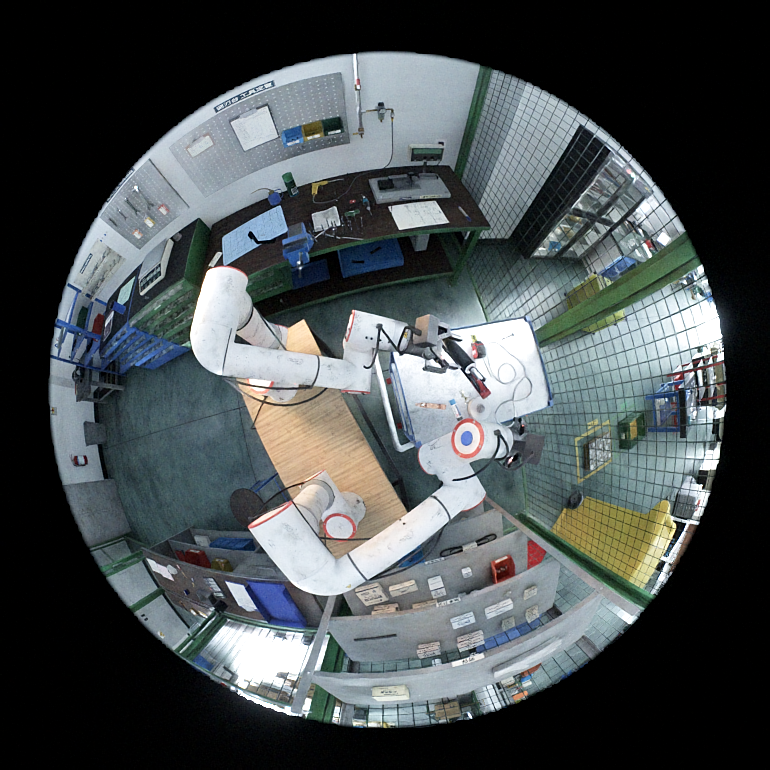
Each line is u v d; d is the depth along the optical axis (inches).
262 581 37.00
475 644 21.91
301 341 41.49
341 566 16.67
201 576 36.35
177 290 40.61
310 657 16.16
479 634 23.91
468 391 41.85
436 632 25.29
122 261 33.53
